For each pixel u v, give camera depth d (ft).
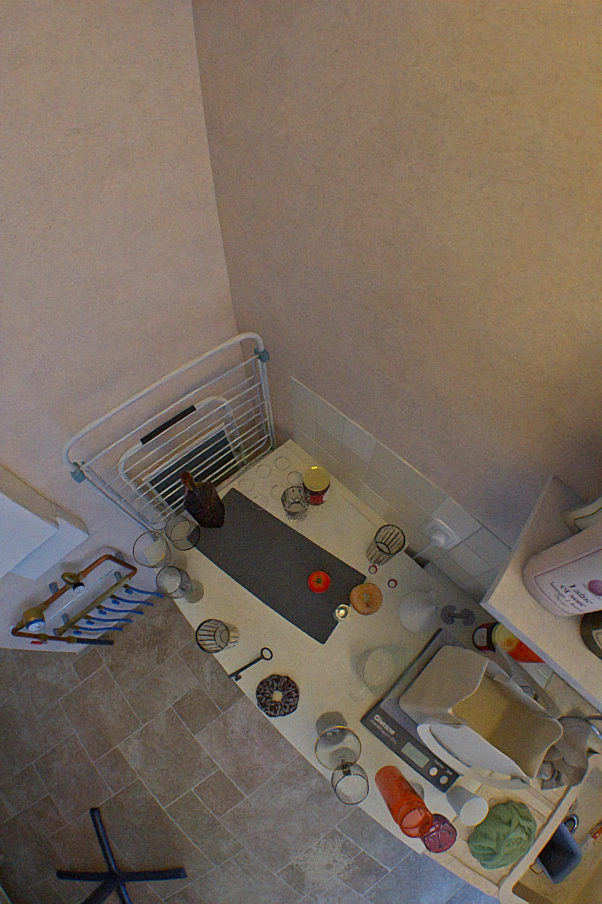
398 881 2.321
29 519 1.883
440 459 1.824
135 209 1.449
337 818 3.062
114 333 1.941
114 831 2.601
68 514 2.533
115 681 4.150
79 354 1.828
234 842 2.770
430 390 1.564
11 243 1.058
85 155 1.016
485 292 1.012
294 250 1.617
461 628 2.315
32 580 2.604
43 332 1.532
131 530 3.493
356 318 1.638
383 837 2.830
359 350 1.790
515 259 0.840
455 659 1.734
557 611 0.842
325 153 1.037
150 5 0.535
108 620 3.992
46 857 1.969
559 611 0.834
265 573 2.603
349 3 0.441
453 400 1.483
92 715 3.743
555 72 0.331
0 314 1.246
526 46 0.318
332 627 2.350
